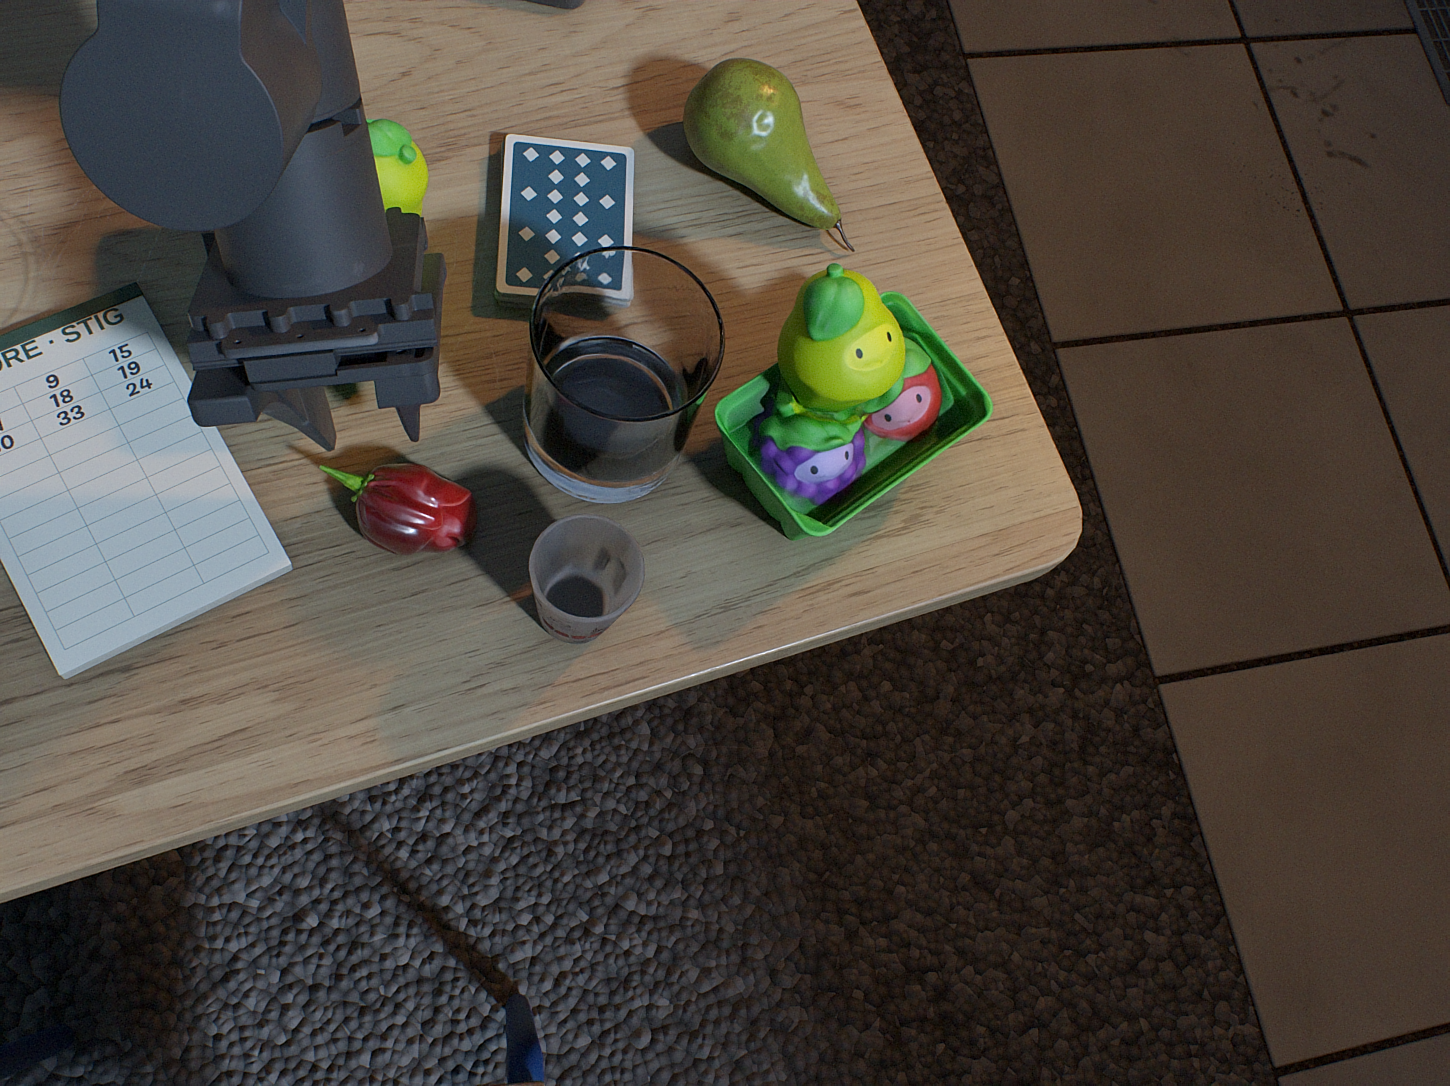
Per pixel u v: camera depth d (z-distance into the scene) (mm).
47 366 603
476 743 593
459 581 615
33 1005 1188
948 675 1443
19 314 617
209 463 603
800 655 1420
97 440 597
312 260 461
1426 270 1741
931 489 673
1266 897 1427
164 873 1242
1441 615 1578
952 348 701
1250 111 1773
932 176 734
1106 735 1454
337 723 585
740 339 680
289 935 1244
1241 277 1684
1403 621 1566
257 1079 1202
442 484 599
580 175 680
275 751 576
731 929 1318
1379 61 1843
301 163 442
